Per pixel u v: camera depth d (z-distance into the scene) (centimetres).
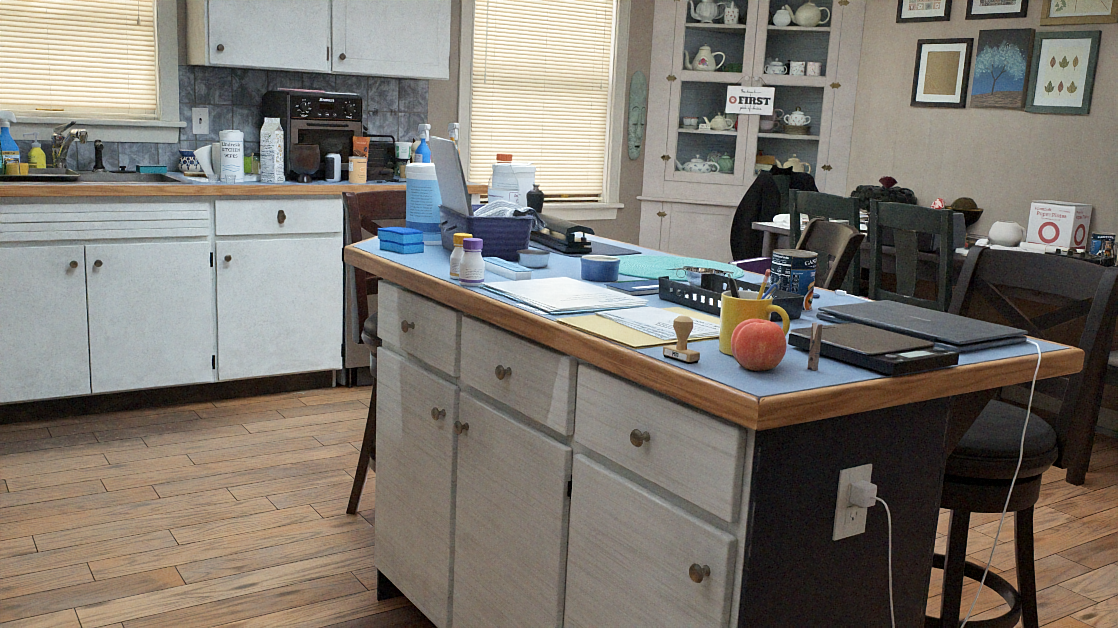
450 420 221.1
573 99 565.6
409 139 513.7
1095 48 449.2
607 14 566.8
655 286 216.8
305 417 415.7
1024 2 475.2
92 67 430.7
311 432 398.0
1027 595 237.3
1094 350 225.7
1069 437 227.2
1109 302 225.1
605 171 586.9
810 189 559.8
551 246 269.8
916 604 174.6
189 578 275.5
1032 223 462.3
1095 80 453.0
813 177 592.1
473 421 212.3
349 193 308.7
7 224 367.9
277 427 401.7
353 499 321.1
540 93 553.3
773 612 154.0
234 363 423.6
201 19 424.7
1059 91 465.9
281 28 437.1
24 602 258.6
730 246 547.4
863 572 164.5
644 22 579.7
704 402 148.2
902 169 541.6
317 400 439.3
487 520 210.4
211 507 322.5
